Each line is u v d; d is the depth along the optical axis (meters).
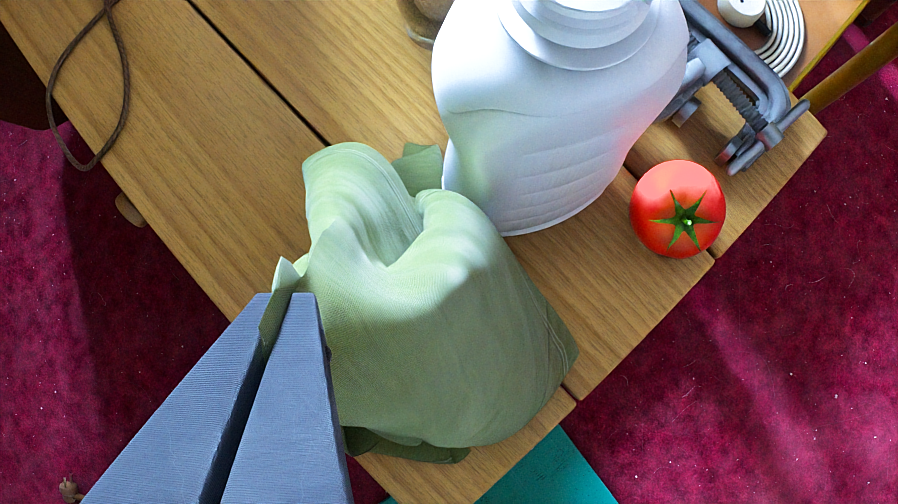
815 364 0.948
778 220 0.974
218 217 0.453
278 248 0.448
